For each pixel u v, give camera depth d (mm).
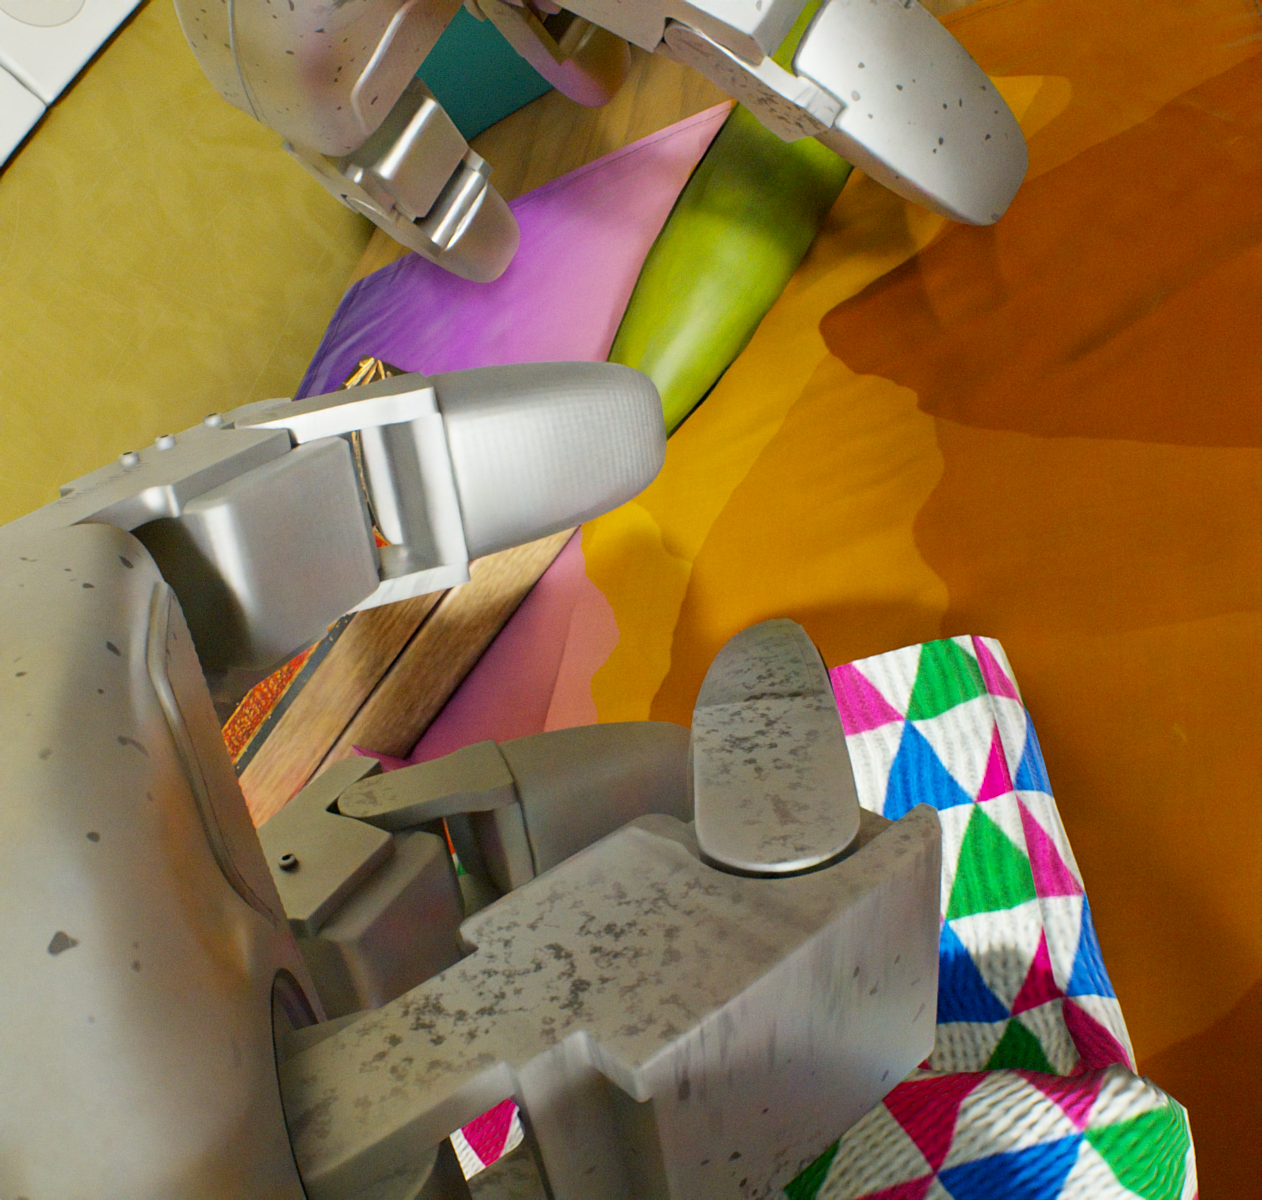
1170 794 150
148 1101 50
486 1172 86
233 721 249
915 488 211
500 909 85
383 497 147
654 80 385
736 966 75
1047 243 222
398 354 383
